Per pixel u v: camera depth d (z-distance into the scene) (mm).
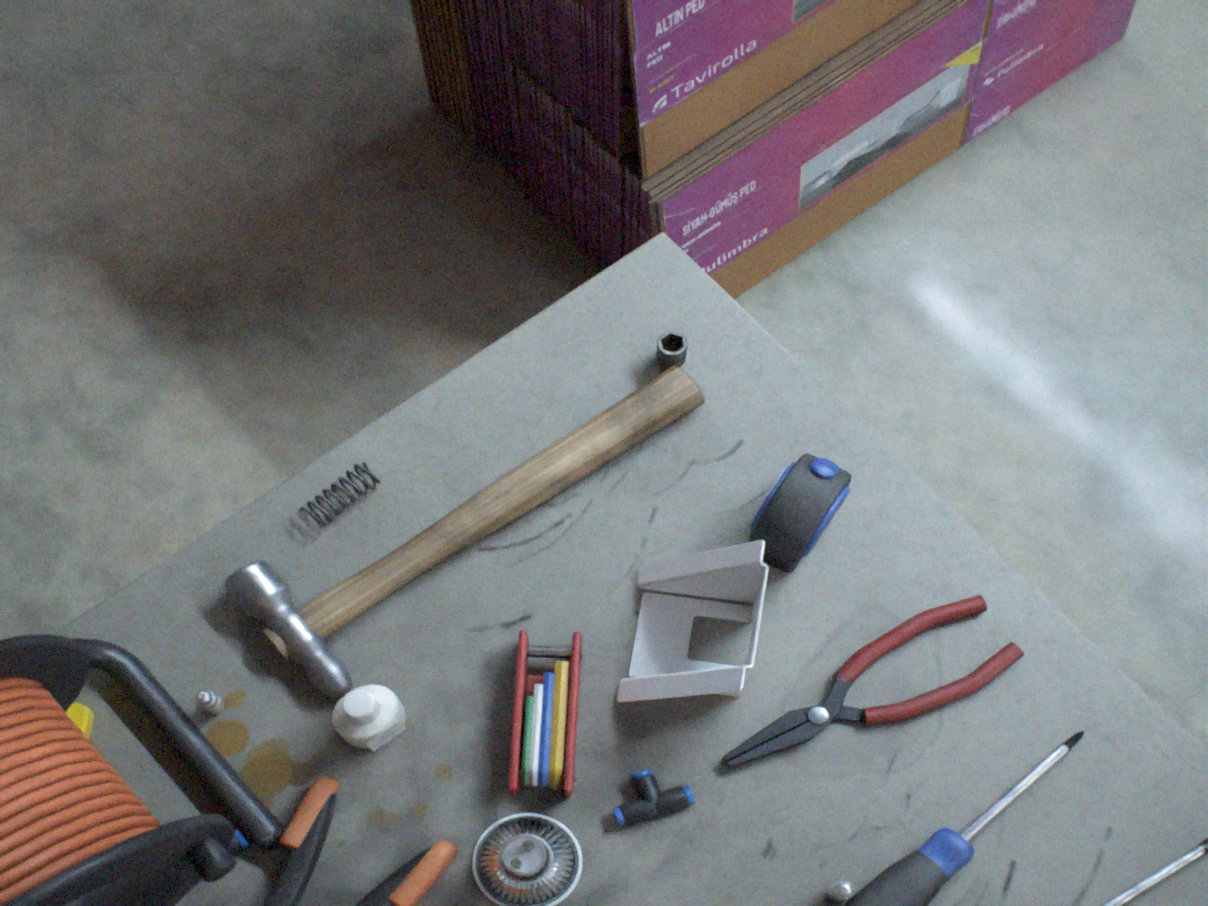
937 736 1112
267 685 1128
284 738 1117
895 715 1106
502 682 1127
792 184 1840
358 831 1098
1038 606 1138
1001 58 1917
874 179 1965
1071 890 1081
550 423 1183
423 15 1870
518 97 1807
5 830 875
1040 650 1129
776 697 1121
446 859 1070
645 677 1100
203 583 1150
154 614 1144
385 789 1106
